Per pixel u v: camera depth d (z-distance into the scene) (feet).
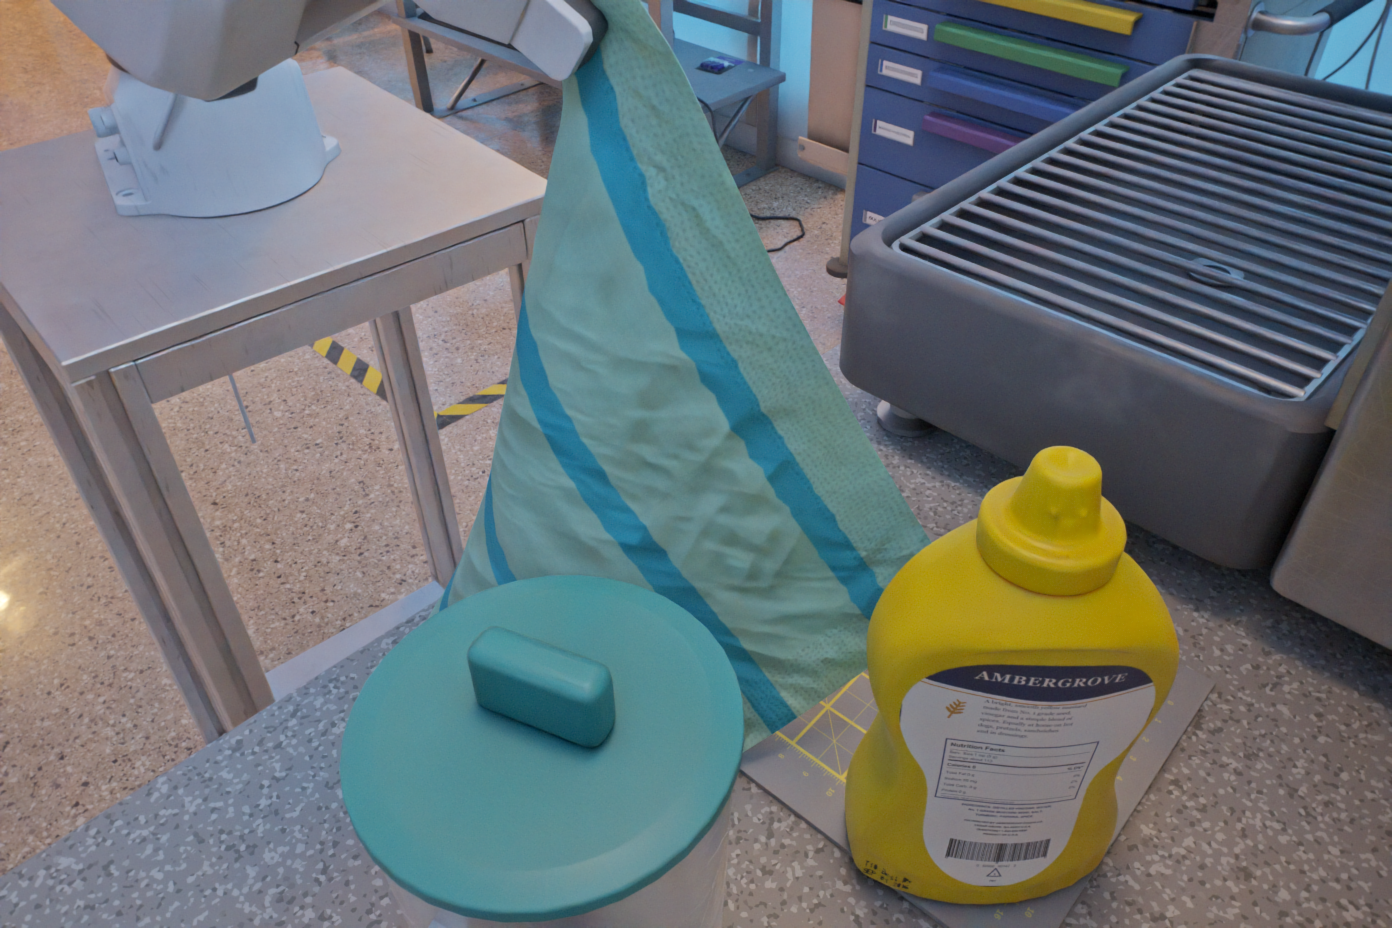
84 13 0.727
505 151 10.449
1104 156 2.133
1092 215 1.936
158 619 4.022
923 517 1.853
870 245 1.821
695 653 0.894
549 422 1.160
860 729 1.498
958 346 1.755
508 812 0.781
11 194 2.850
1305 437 1.433
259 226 2.694
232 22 0.713
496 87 11.795
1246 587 1.719
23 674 5.415
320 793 1.441
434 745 0.827
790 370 1.135
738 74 9.260
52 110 11.346
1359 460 1.378
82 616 5.716
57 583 5.909
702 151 0.974
